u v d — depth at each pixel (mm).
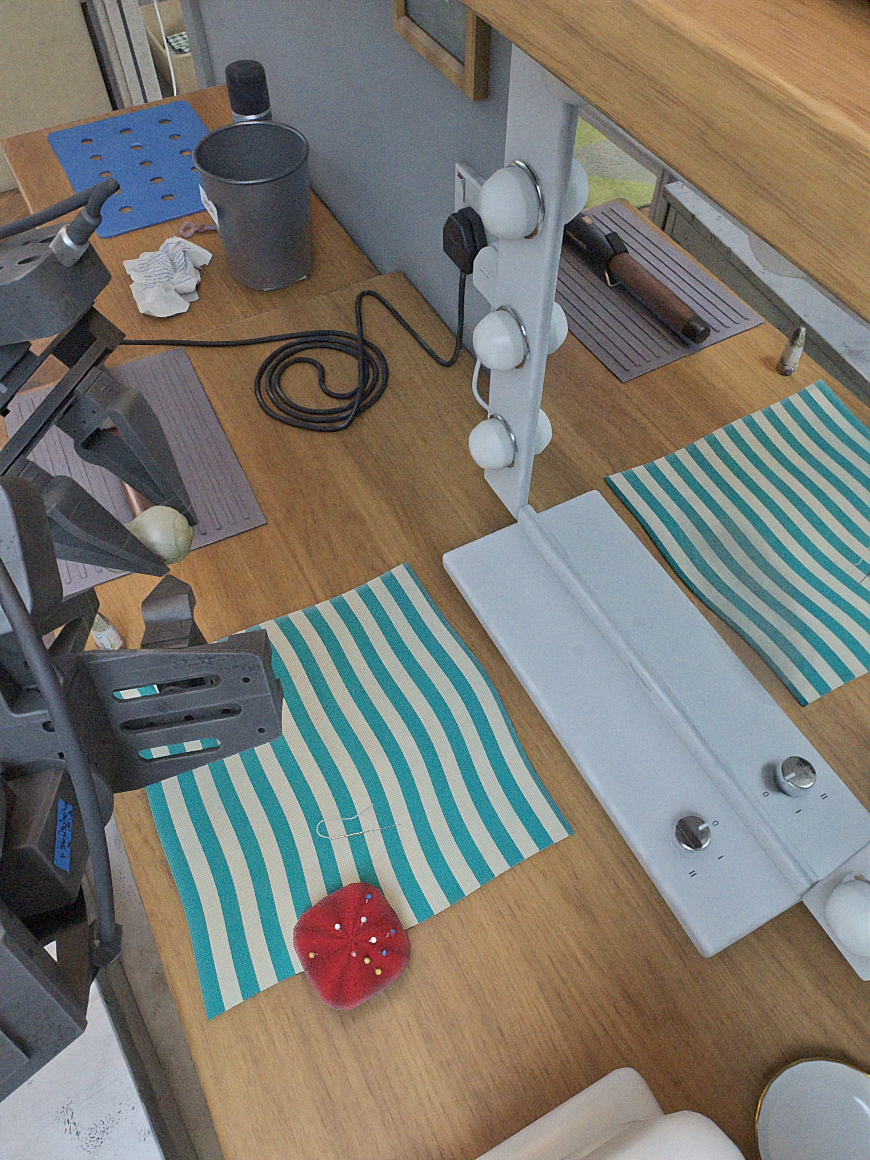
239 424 891
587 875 626
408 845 637
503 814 649
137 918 1197
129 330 1039
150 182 1216
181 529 460
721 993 581
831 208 165
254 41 1203
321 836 640
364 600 761
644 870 628
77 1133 568
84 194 319
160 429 460
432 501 830
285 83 1156
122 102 2429
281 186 968
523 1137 475
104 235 1144
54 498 400
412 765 674
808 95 162
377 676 719
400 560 790
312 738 687
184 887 620
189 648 332
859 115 157
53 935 278
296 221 1019
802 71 167
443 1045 564
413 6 756
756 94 170
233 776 669
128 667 310
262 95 1049
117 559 446
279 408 898
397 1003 578
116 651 308
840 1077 541
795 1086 542
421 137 861
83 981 258
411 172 913
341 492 837
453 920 609
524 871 628
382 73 883
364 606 757
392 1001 579
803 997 579
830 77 166
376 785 664
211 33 1375
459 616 754
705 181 192
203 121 1319
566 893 619
